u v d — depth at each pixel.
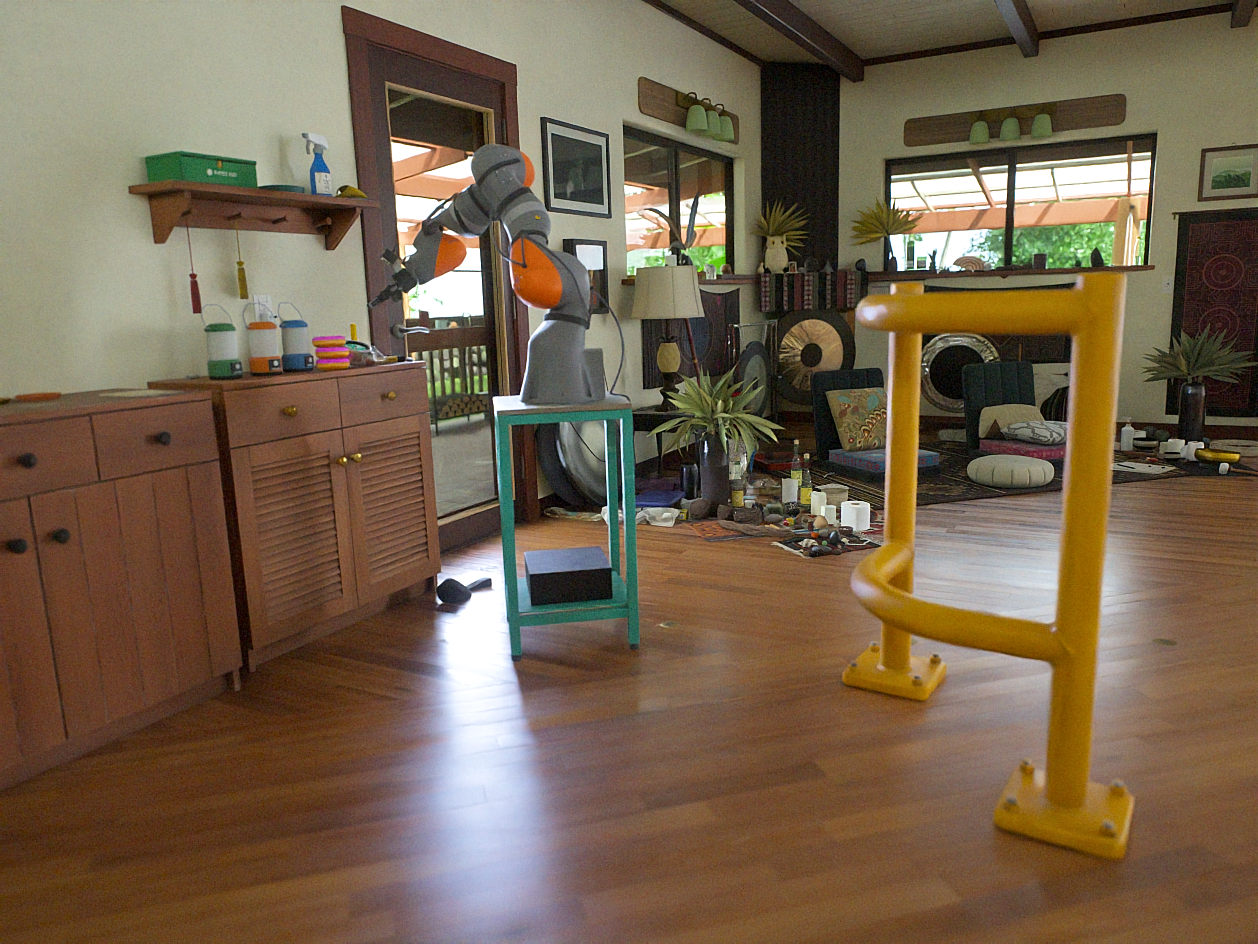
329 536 2.926
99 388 2.574
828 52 6.047
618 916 1.584
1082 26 6.077
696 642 2.825
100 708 2.210
